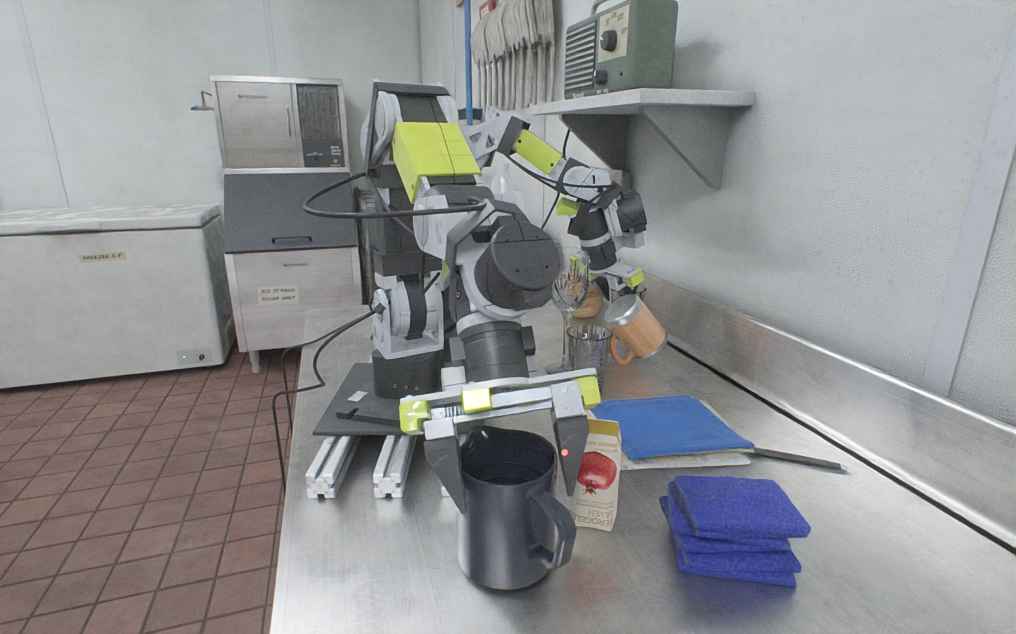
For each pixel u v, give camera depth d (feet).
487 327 1.451
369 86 11.277
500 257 1.286
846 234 2.281
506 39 5.265
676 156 3.347
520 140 2.914
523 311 1.429
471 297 1.407
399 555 1.634
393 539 1.699
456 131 1.806
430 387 2.292
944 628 1.393
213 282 9.587
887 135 2.077
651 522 1.776
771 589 1.513
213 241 9.882
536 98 5.194
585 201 2.986
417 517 1.798
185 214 9.128
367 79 11.228
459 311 1.522
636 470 2.054
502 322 1.462
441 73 9.633
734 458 2.098
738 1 2.746
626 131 3.850
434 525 1.761
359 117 11.387
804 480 1.995
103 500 6.349
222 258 10.522
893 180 2.070
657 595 1.492
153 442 7.543
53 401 8.711
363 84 11.232
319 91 9.689
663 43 2.902
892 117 2.053
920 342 2.027
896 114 2.038
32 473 6.843
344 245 9.380
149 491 6.499
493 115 2.878
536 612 1.439
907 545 1.677
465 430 2.109
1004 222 1.740
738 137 2.829
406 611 1.441
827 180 2.345
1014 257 1.722
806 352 2.405
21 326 8.693
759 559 1.536
